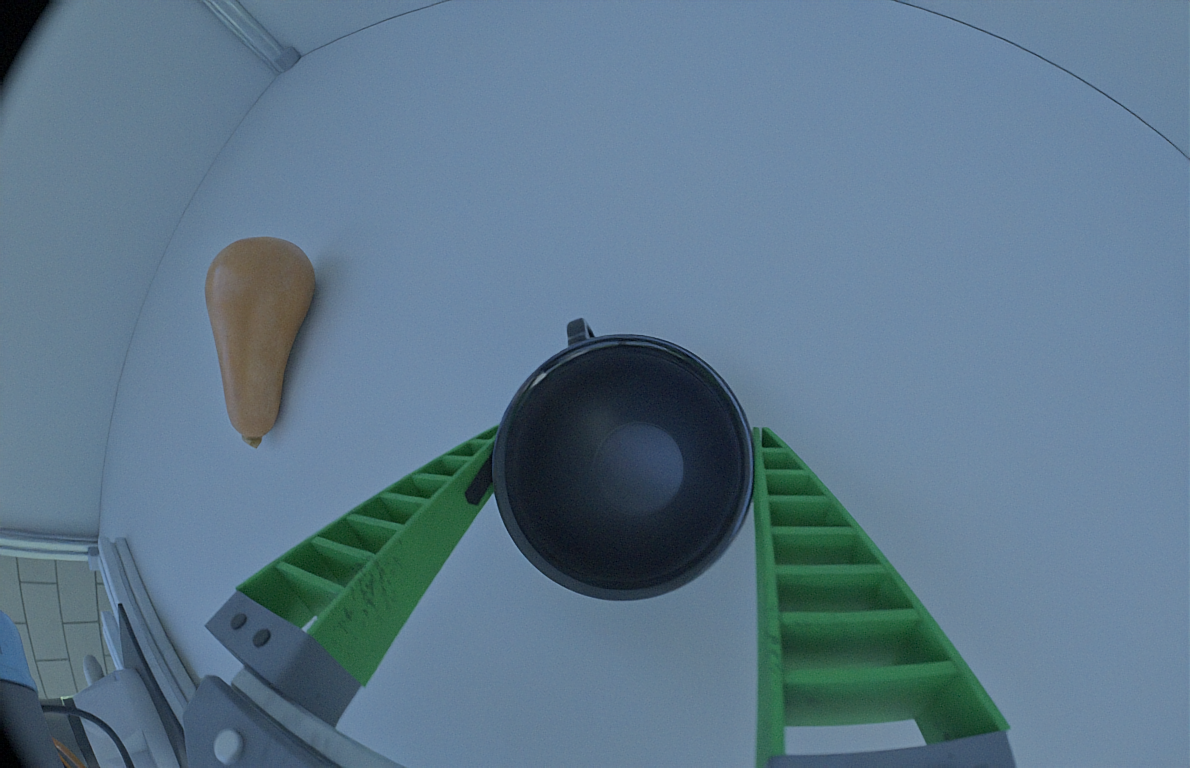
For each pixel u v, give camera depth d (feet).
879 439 0.432
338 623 0.191
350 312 0.610
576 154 0.589
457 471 0.337
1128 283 0.393
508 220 0.582
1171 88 0.285
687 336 0.494
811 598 0.221
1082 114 0.458
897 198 0.486
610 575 0.365
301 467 0.566
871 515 0.417
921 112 0.510
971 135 0.487
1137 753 0.227
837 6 0.596
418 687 0.458
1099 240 0.415
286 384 0.612
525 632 0.453
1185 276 0.363
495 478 0.368
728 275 0.502
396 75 0.794
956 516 0.398
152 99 0.616
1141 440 0.353
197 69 0.749
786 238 0.500
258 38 0.909
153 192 0.853
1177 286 0.366
